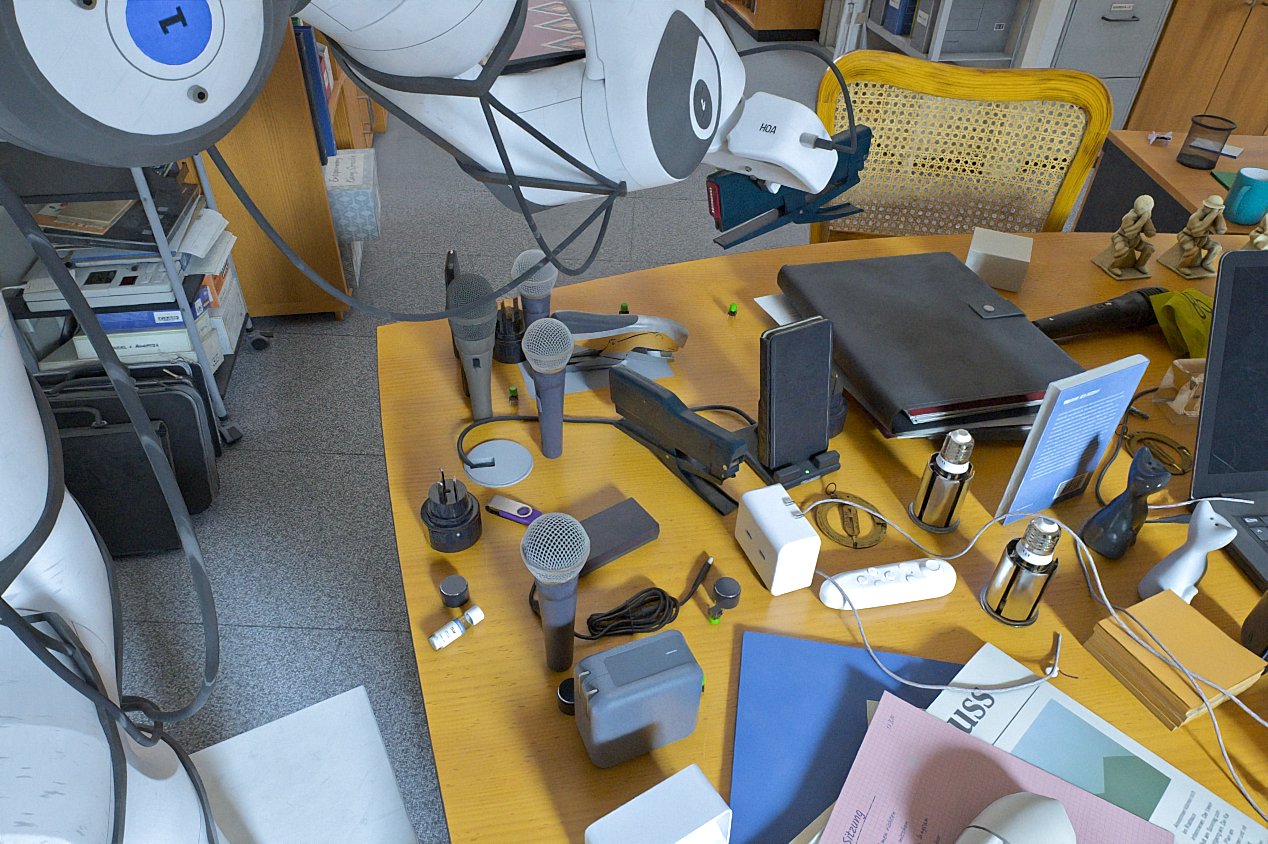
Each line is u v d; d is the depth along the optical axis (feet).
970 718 2.163
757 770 2.086
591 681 1.966
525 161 1.966
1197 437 2.832
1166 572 2.490
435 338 3.549
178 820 1.570
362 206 7.531
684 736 2.139
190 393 5.772
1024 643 2.437
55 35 0.708
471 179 10.688
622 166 1.903
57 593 1.318
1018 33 10.380
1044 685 2.268
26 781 1.085
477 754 2.117
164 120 0.811
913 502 2.839
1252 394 2.808
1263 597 2.388
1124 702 2.296
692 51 1.852
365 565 5.729
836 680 2.295
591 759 2.066
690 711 2.074
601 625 2.421
